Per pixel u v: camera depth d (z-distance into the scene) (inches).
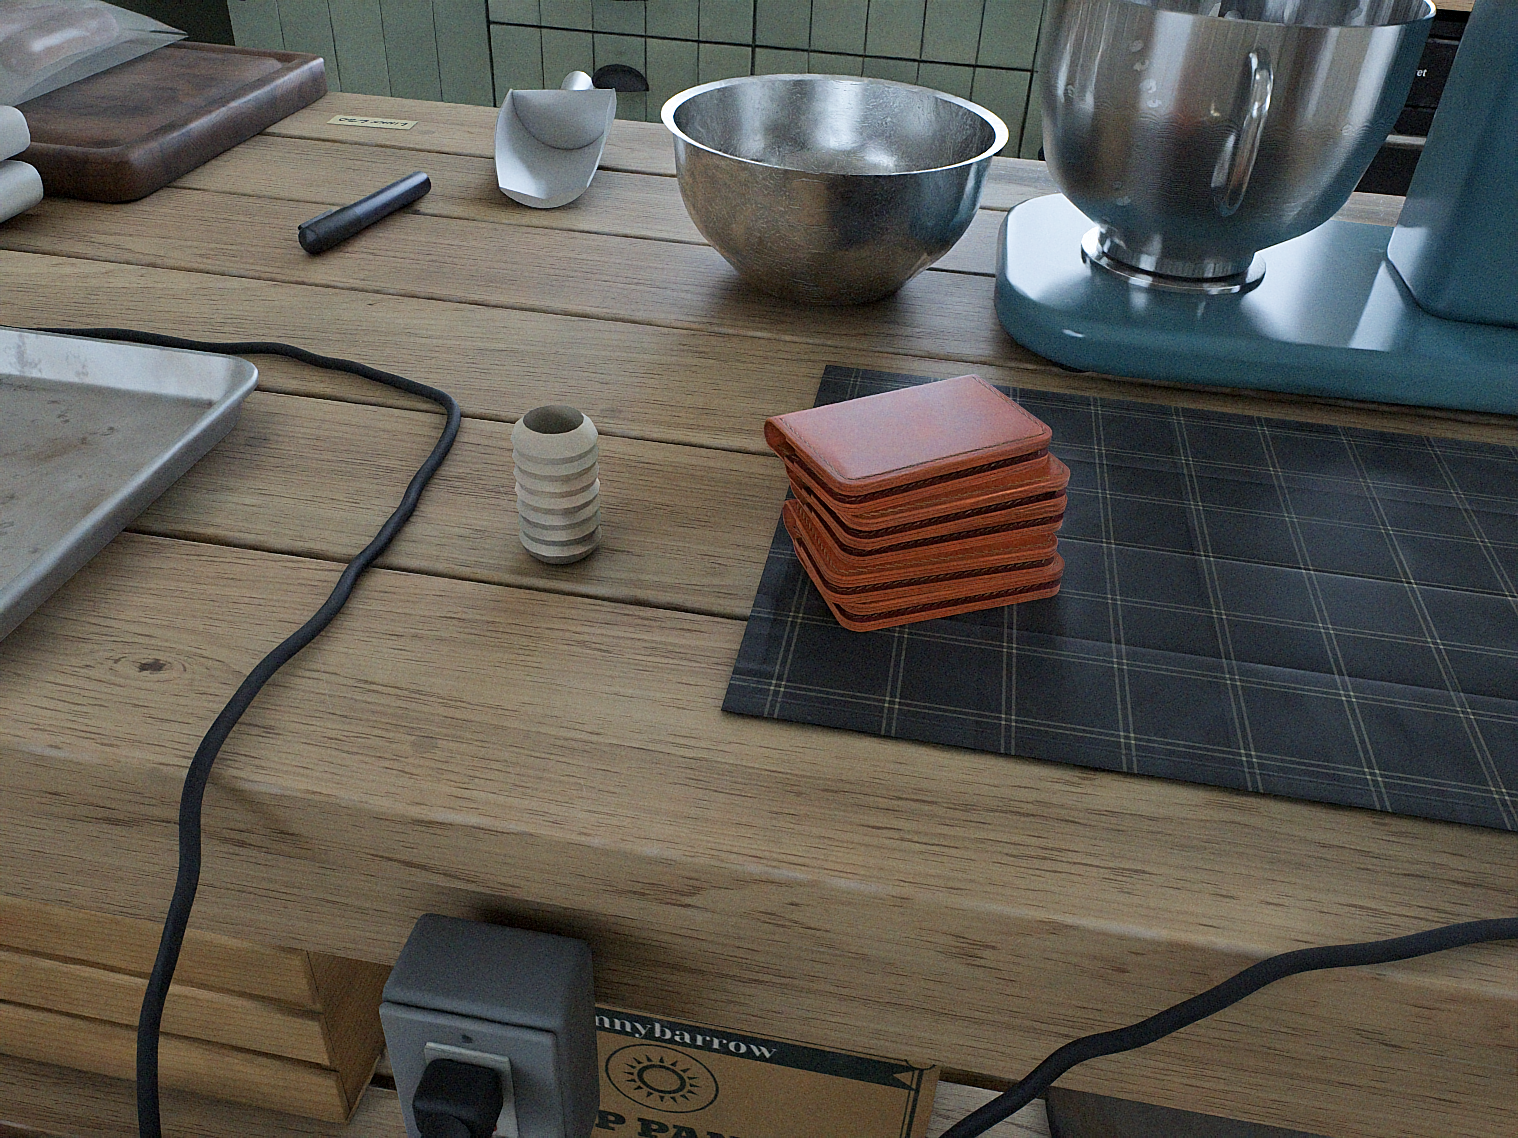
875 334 29.07
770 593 20.42
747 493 23.12
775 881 15.86
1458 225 26.71
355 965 40.02
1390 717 18.59
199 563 20.56
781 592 20.45
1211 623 20.30
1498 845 16.72
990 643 19.60
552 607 20.03
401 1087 19.63
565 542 20.50
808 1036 21.08
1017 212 32.19
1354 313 27.74
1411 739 18.21
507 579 20.67
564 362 27.17
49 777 17.24
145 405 24.61
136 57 41.10
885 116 32.80
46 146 33.40
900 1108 35.21
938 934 15.90
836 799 16.85
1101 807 16.96
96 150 33.32
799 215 27.12
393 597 20.05
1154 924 15.37
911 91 32.18
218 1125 41.22
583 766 17.14
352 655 18.84
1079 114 26.23
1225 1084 19.88
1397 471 24.69
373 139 39.20
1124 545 22.06
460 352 27.34
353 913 21.32
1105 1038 15.01
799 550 20.37
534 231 33.43
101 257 30.76
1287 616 20.55
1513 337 27.05
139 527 21.42
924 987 19.79
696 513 22.48
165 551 20.79
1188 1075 19.91
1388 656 19.80
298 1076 39.96
